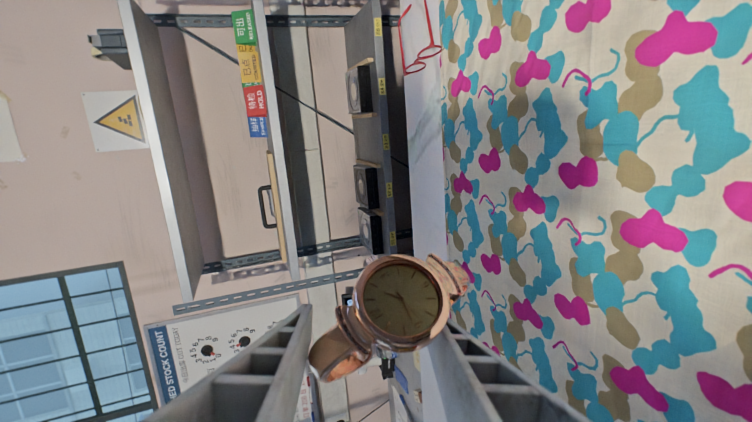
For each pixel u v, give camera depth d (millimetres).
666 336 361
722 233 305
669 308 354
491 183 585
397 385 1697
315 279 1260
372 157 1358
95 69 1300
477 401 90
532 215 509
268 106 1110
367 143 1390
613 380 425
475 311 689
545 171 475
